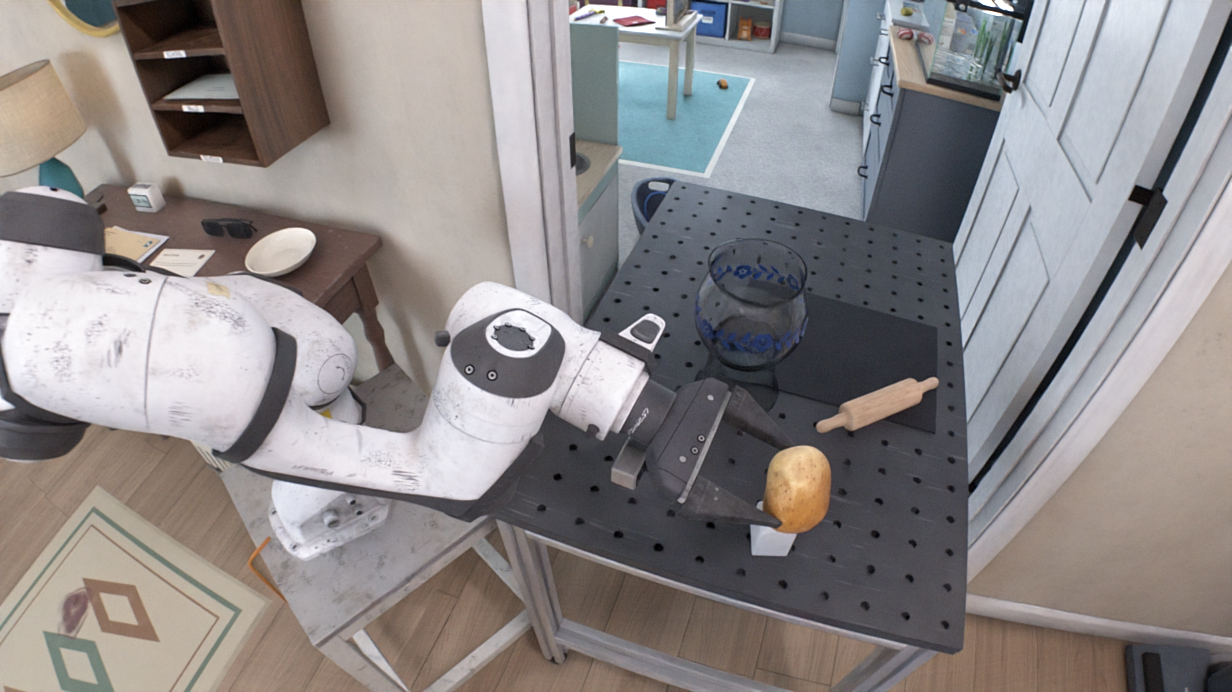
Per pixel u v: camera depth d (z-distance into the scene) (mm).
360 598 775
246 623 1286
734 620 1355
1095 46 945
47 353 280
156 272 517
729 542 738
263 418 369
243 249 1075
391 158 980
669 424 548
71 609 1234
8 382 296
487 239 1035
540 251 1001
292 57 837
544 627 1130
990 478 1149
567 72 889
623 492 793
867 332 1011
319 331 620
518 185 918
